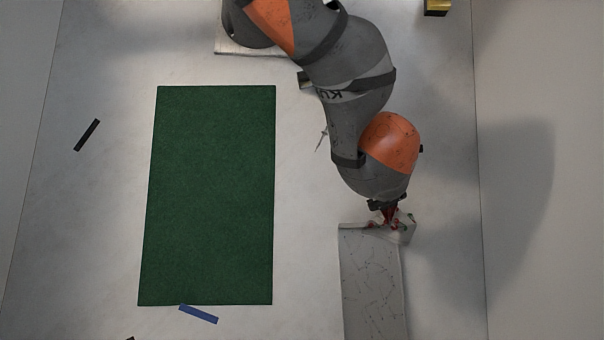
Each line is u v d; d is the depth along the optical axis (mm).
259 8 460
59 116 1082
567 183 674
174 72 1106
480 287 968
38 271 993
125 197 1030
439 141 1050
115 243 1005
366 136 652
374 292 968
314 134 1060
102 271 990
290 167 1041
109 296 977
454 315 955
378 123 647
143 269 986
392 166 634
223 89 1088
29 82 1035
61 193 1036
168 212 1016
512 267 842
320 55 501
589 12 641
